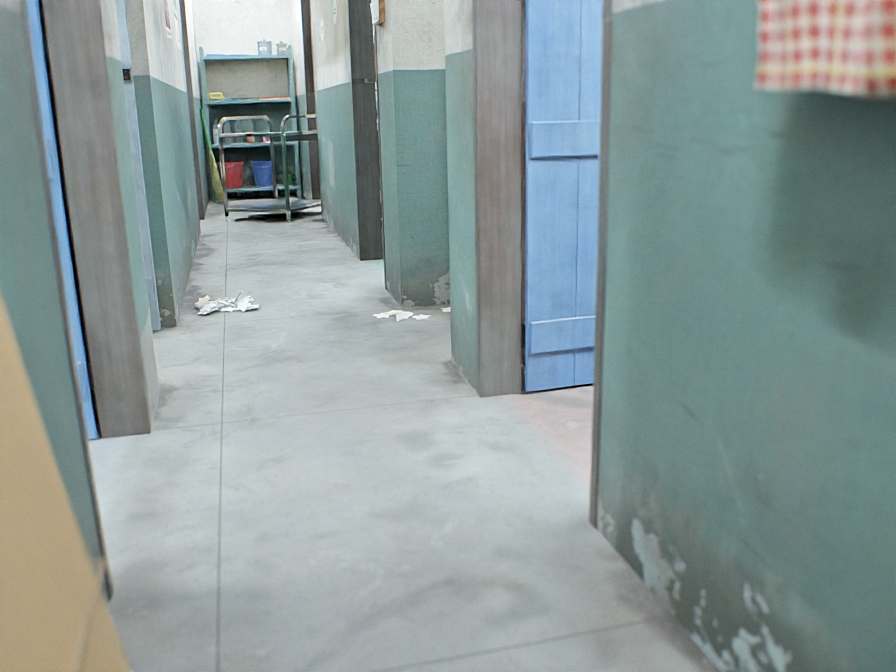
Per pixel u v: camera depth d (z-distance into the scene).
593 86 2.366
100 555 1.477
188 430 2.338
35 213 1.231
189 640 1.397
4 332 0.808
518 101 2.335
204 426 2.366
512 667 1.315
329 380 2.748
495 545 1.690
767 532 1.141
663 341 1.390
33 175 1.236
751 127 1.095
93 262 2.159
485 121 2.327
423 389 2.640
